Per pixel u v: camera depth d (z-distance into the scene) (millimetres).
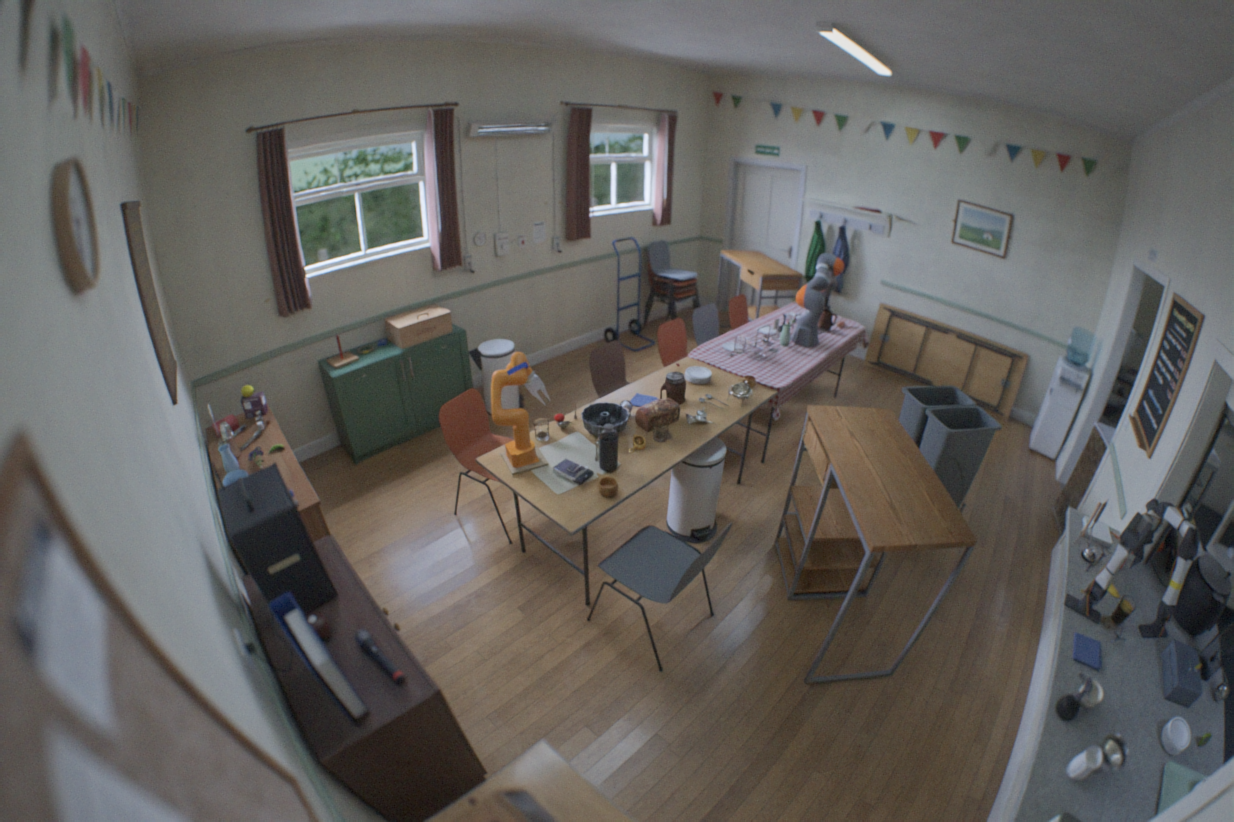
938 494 1879
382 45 2853
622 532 3122
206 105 2149
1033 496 3241
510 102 3848
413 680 1312
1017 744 1555
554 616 2545
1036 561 2637
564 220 4815
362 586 1618
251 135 2488
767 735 1914
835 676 2130
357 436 3555
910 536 1675
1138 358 3420
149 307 1523
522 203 4386
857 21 2316
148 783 243
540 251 4753
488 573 2793
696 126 5657
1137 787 614
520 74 3785
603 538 3073
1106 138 2628
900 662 2049
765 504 3343
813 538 2368
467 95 3543
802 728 1926
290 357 3333
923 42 2371
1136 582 1336
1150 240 2004
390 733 1197
